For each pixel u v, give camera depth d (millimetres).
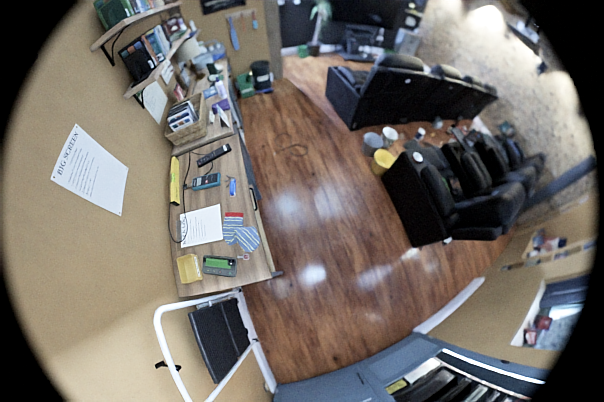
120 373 159
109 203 365
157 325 342
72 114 182
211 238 688
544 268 410
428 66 2742
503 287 772
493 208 631
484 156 1347
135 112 529
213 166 820
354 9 1735
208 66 1092
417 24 2117
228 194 763
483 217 728
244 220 720
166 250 642
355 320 1274
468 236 788
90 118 265
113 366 154
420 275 1378
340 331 1245
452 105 1738
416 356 790
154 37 367
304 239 1538
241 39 1606
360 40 2714
